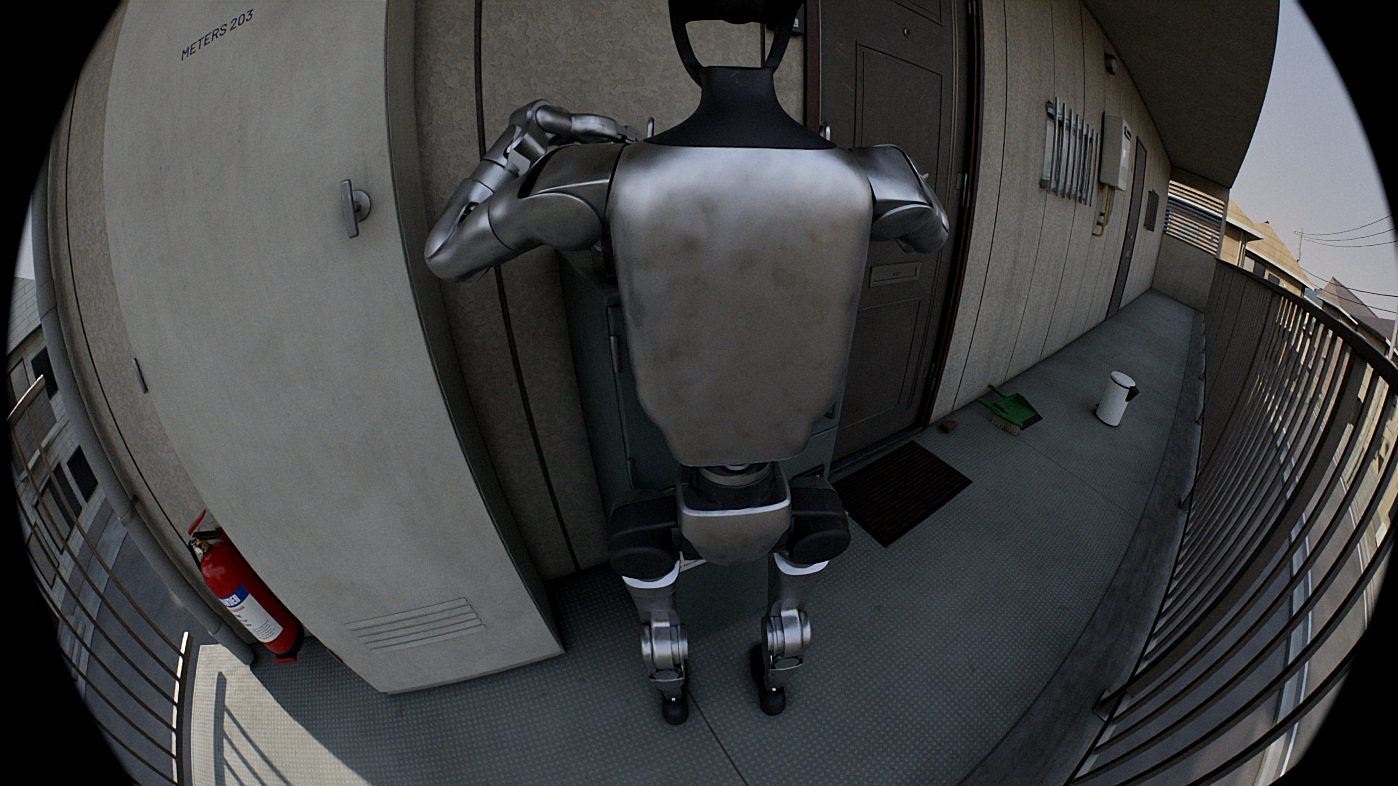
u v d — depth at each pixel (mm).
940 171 1236
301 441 455
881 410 1646
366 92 328
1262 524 330
